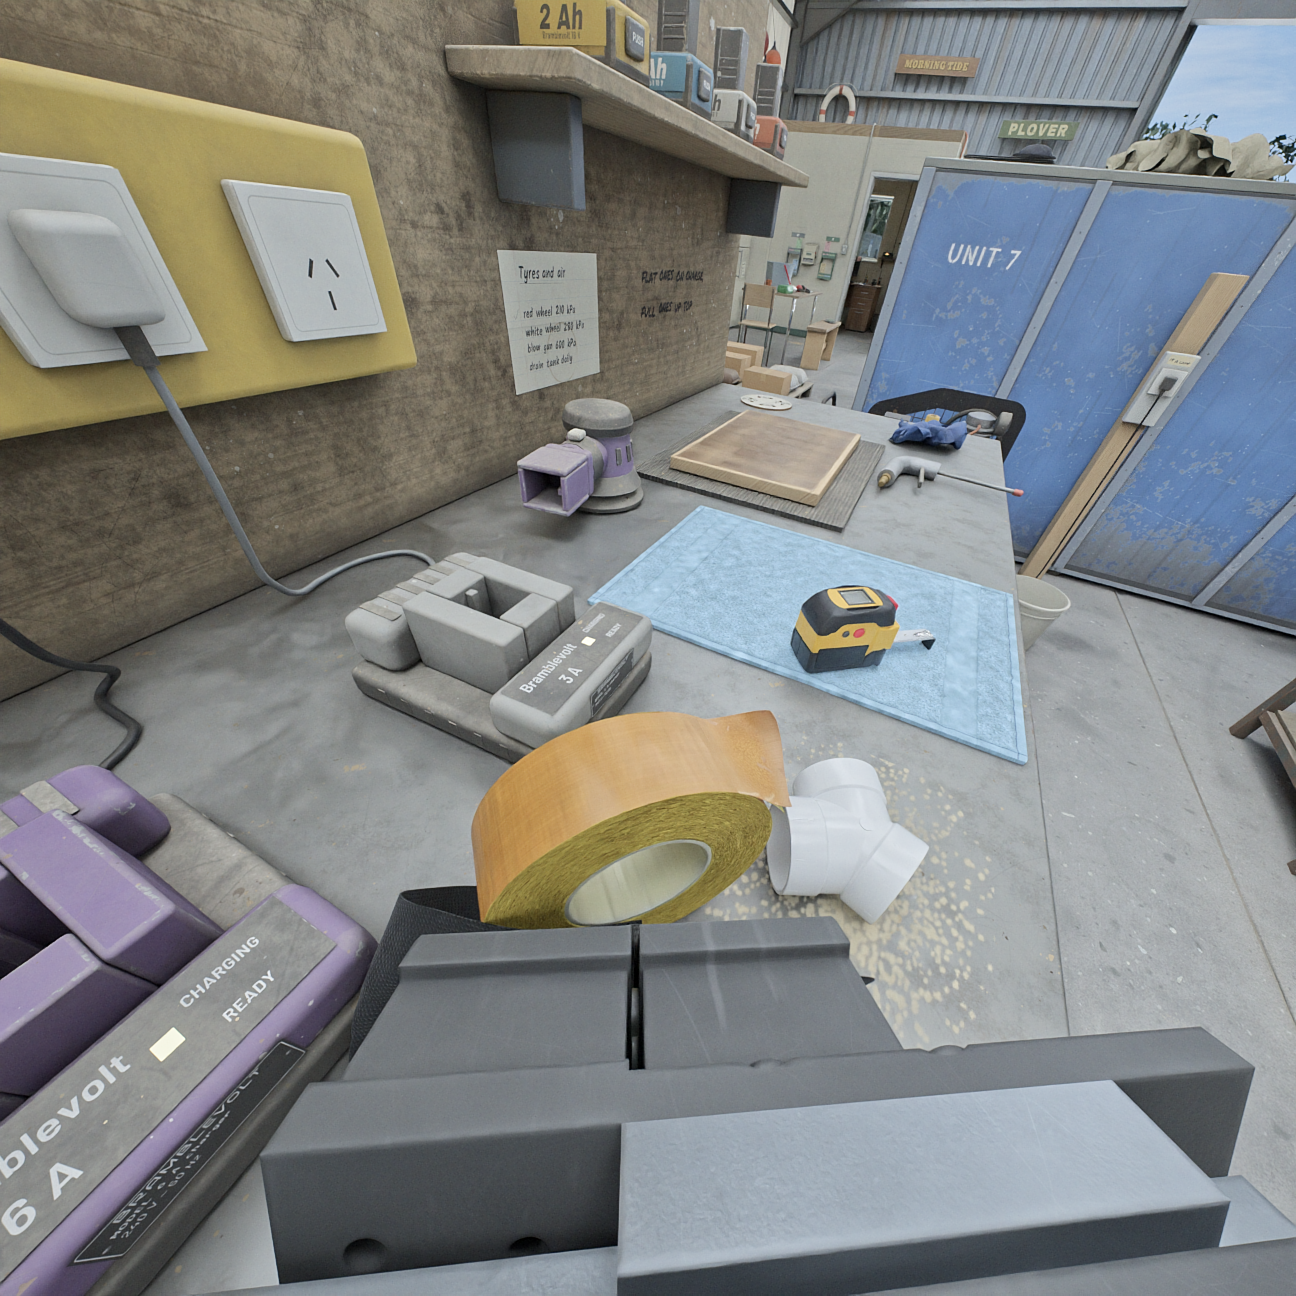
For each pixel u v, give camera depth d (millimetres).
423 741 346
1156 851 1394
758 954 56
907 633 469
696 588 520
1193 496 2175
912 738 392
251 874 243
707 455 759
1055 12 7269
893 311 2232
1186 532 2260
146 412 311
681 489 726
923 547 656
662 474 742
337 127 390
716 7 745
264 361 354
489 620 320
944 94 8065
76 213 242
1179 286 1838
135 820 232
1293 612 2268
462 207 503
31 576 328
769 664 438
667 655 440
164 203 286
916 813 340
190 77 315
